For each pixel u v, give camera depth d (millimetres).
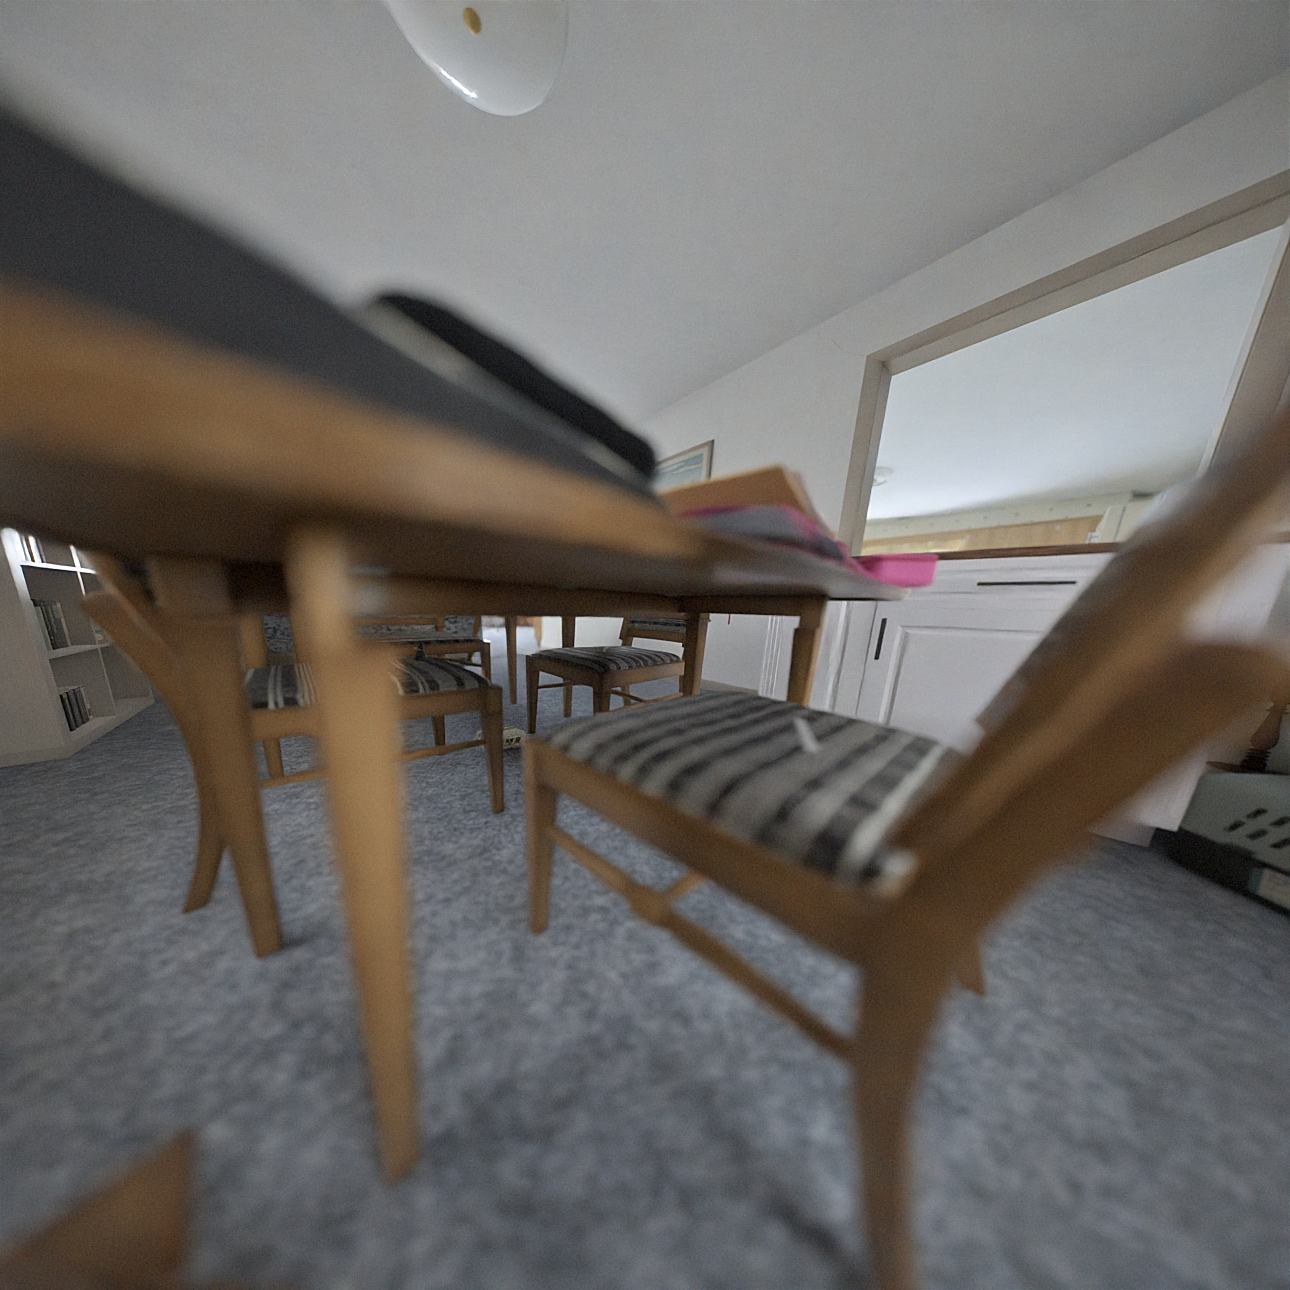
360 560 378
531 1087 374
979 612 879
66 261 103
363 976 253
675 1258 278
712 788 326
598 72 885
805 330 1666
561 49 784
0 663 980
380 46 854
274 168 1104
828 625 1087
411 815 844
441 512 137
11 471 128
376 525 199
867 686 1045
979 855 183
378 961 258
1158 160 977
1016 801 171
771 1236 289
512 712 1683
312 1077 376
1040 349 1736
